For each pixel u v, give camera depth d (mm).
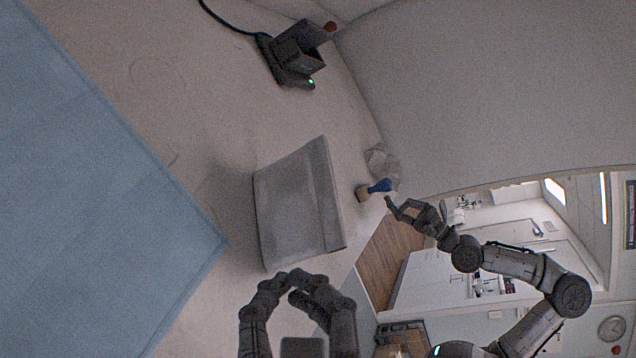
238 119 251
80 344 140
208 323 223
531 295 1924
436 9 360
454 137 612
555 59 323
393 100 600
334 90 462
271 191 252
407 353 2621
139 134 164
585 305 385
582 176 2148
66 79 102
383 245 3101
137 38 137
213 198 229
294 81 317
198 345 215
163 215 188
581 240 2817
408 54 485
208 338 223
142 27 137
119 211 159
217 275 232
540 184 4095
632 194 991
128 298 168
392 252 3336
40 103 93
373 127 630
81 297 141
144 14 133
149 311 181
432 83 525
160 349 188
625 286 1399
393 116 635
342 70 520
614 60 224
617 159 407
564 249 2910
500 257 439
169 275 194
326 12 362
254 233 270
